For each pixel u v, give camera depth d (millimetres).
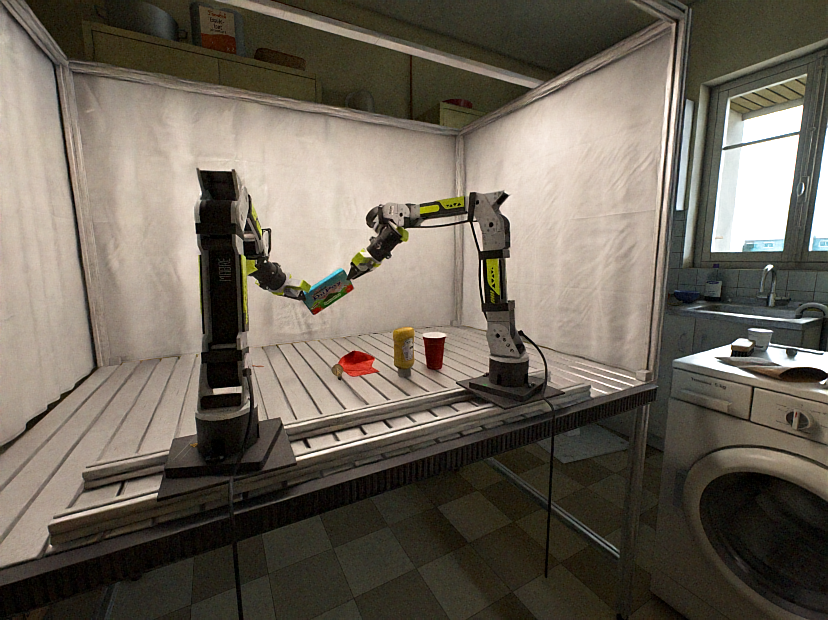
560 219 1316
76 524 465
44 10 1633
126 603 1246
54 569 427
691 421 1100
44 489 571
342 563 1399
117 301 1245
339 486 585
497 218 823
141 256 1263
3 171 791
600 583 1302
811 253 2009
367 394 951
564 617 1182
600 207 1179
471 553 1440
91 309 1187
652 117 1014
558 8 2323
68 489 570
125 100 1191
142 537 474
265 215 1433
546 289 1399
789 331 1599
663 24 944
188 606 1233
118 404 903
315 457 604
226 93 1285
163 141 1248
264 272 904
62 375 985
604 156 1153
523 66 2964
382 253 997
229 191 660
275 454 598
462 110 2365
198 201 591
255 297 1447
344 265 1605
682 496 1104
